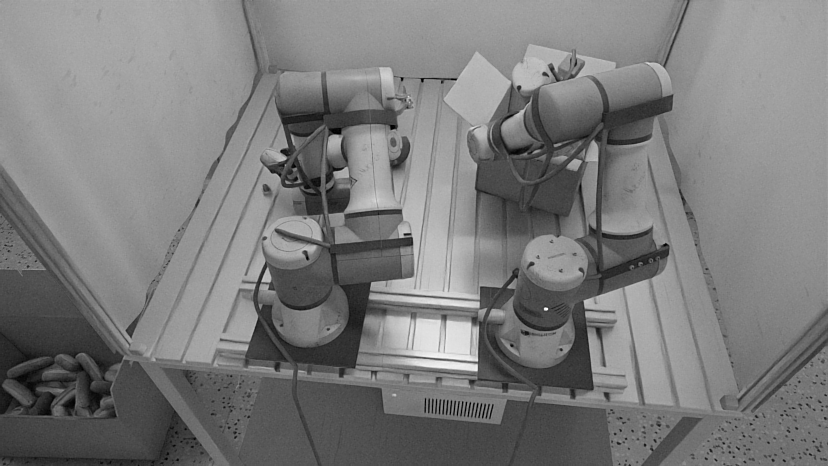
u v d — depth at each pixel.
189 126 1.148
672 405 0.890
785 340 0.804
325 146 0.823
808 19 0.817
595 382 0.884
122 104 0.923
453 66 1.467
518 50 1.411
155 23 0.997
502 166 1.133
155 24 0.997
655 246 0.812
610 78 0.699
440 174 1.246
